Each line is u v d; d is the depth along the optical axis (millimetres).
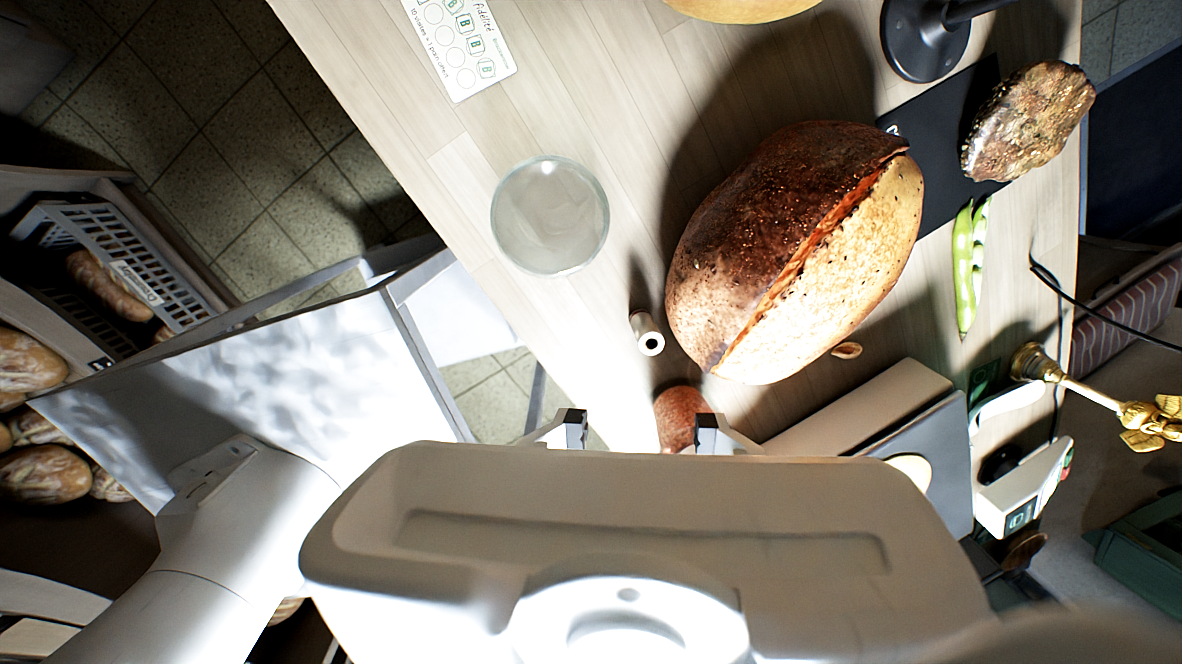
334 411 350
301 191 1057
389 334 324
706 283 263
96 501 774
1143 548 672
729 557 97
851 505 109
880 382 400
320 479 372
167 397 323
